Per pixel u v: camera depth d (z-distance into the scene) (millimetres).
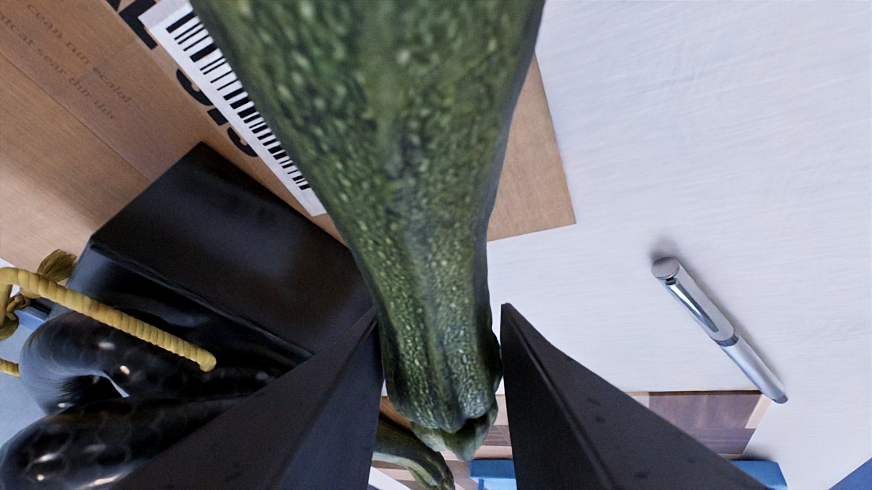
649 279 148
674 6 82
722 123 99
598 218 129
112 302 110
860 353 165
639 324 171
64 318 98
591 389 62
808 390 194
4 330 103
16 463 80
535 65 92
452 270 59
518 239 142
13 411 978
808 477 288
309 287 130
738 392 202
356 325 88
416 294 61
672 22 84
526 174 115
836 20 80
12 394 981
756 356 167
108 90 113
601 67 93
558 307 170
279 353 121
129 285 101
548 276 155
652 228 129
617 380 214
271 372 118
